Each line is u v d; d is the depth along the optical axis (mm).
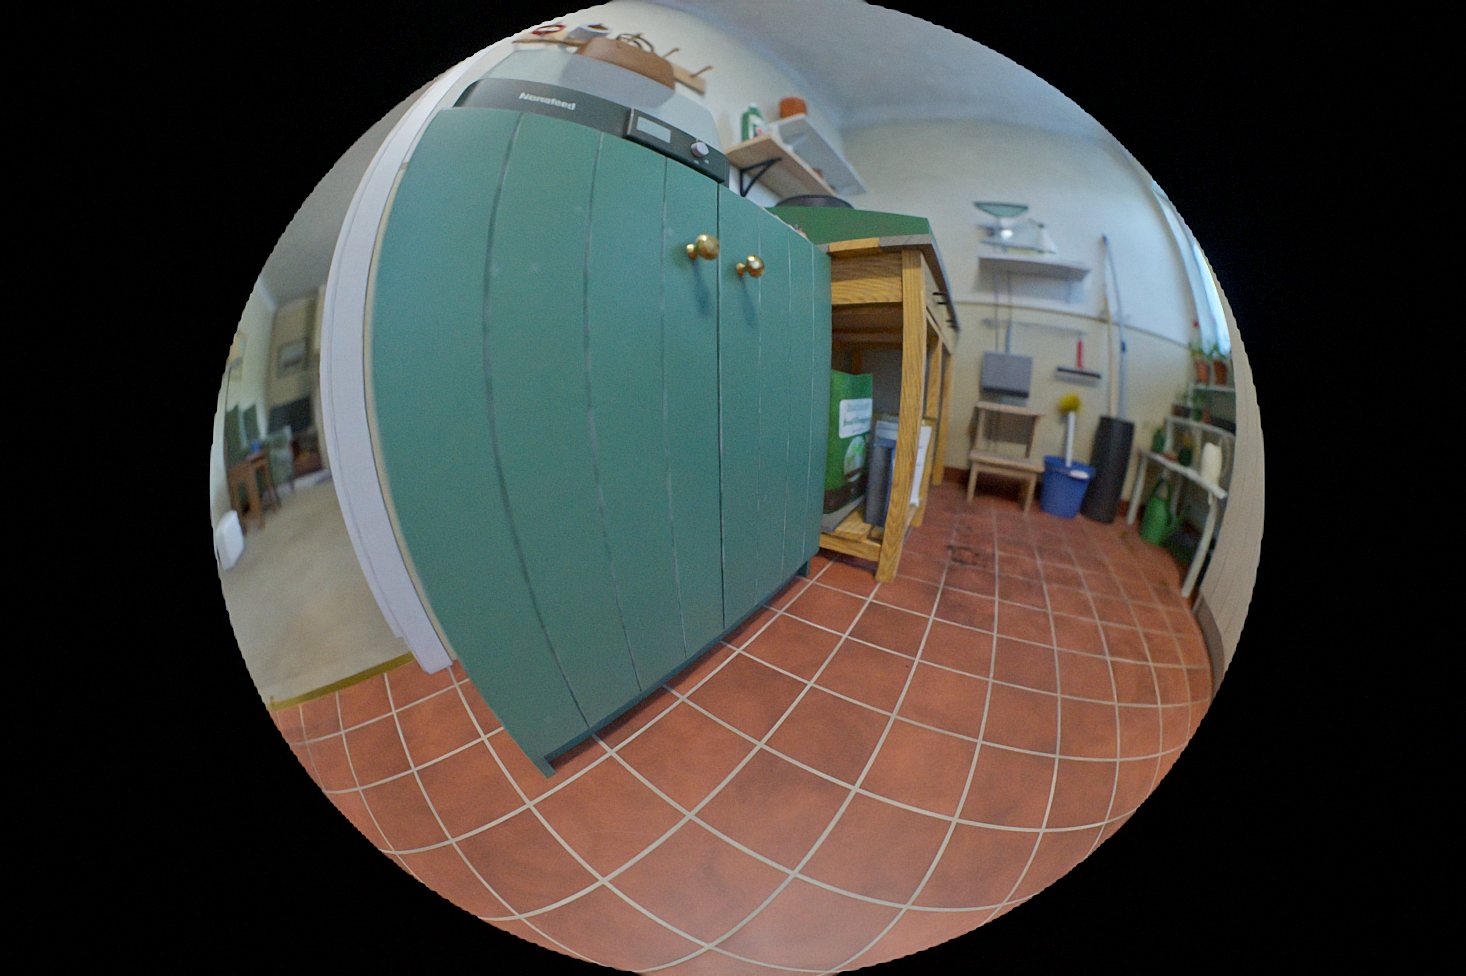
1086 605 597
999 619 629
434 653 456
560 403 276
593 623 345
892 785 322
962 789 284
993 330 1332
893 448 818
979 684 469
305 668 276
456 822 192
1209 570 314
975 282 1303
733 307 427
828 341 674
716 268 386
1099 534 957
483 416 225
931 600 735
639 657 410
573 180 213
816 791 331
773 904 168
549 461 279
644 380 344
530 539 276
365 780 155
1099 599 602
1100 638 474
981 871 137
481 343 209
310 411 2012
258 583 376
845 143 1352
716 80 606
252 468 654
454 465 213
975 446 1516
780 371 547
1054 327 1108
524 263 214
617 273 285
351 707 280
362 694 325
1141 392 906
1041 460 1348
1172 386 754
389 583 391
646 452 366
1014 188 949
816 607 744
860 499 1096
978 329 1377
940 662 541
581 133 192
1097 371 1015
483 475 233
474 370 210
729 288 412
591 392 299
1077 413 1174
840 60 678
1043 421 1299
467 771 287
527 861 179
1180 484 773
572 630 323
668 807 308
